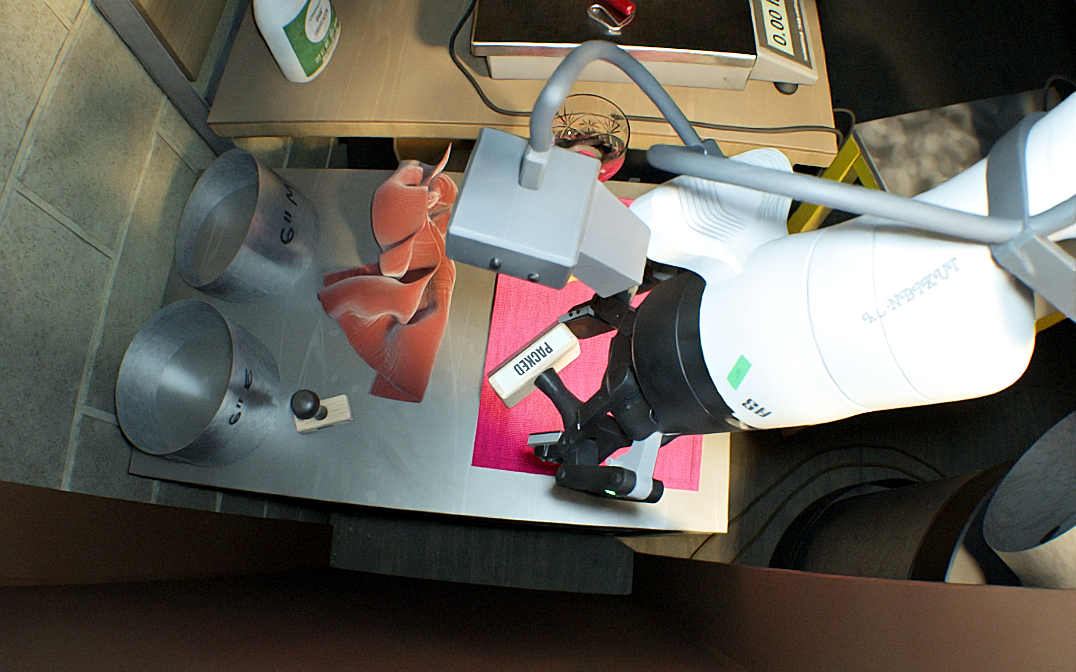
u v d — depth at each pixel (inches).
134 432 23.72
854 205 5.85
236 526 39.14
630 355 13.30
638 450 12.40
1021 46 72.53
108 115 24.92
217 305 27.72
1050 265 5.47
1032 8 74.58
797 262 8.91
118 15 22.24
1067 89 70.77
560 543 57.46
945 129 34.42
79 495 24.27
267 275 26.46
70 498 23.68
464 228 8.13
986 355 6.99
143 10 24.18
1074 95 5.75
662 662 23.48
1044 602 7.63
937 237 6.88
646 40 24.99
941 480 40.54
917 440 59.22
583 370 26.53
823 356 8.49
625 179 57.38
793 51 27.02
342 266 28.08
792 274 8.88
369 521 58.14
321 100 28.64
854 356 8.12
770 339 9.04
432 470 25.72
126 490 28.43
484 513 25.26
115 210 26.39
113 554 26.56
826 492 58.16
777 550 55.70
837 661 14.23
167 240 30.88
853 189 5.83
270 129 29.12
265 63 29.38
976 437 59.13
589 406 13.45
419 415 26.31
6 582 19.61
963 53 71.88
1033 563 24.03
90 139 24.00
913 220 5.74
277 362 26.98
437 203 28.69
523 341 26.89
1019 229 5.44
